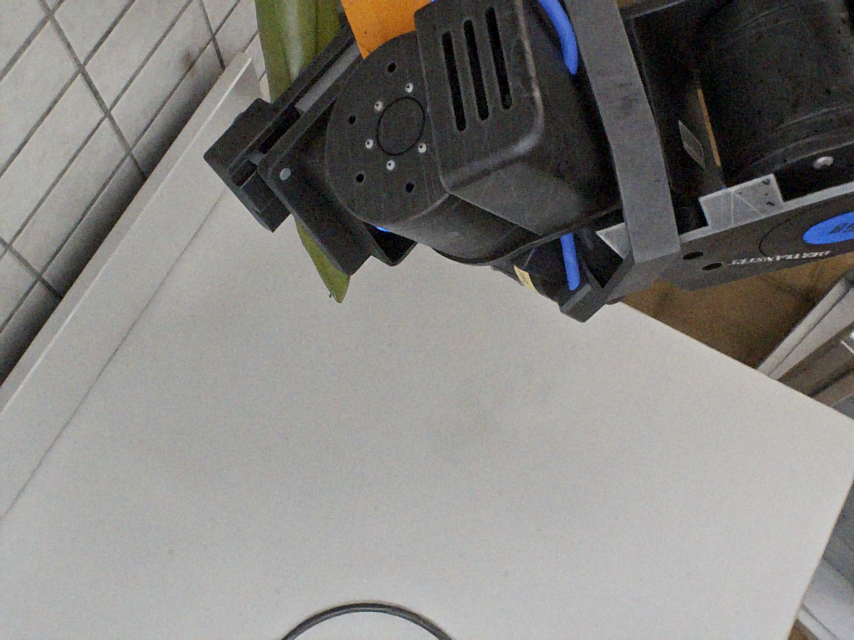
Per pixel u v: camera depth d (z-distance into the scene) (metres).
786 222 0.278
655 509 0.678
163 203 0.666
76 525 0.673
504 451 0.690
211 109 0.670
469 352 0.712
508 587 0.662
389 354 0.711
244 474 0.684
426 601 0.659
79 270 0.674
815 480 0.685
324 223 0.388
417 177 0.277
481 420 0.697
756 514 0.678
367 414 0.698
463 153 0.258
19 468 0.660
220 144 0.376
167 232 0.693
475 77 0.263
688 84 0.324
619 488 0.683
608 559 0.668
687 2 0.294
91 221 0.657
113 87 0.604
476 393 0.703
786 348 1.468
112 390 0.702
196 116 0.668
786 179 0.279
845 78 0.270
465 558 0.667
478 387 0.704
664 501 0.680
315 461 0.687
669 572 0.665
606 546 0.671
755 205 0.272
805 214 0.274
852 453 0.691
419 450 0.690
